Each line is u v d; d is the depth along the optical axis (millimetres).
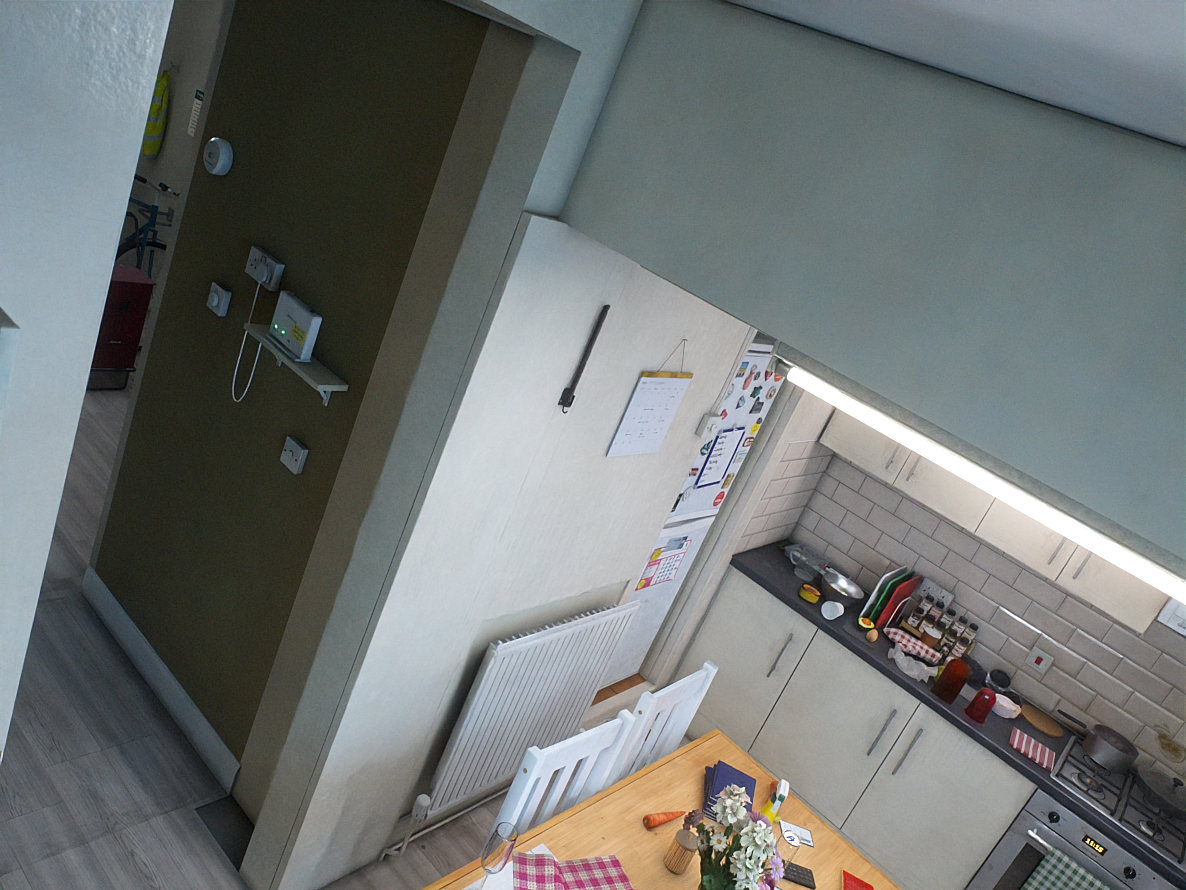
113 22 1228
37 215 1281
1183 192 1377
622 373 2628
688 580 4084
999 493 1593
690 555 3958
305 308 2554
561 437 2562
